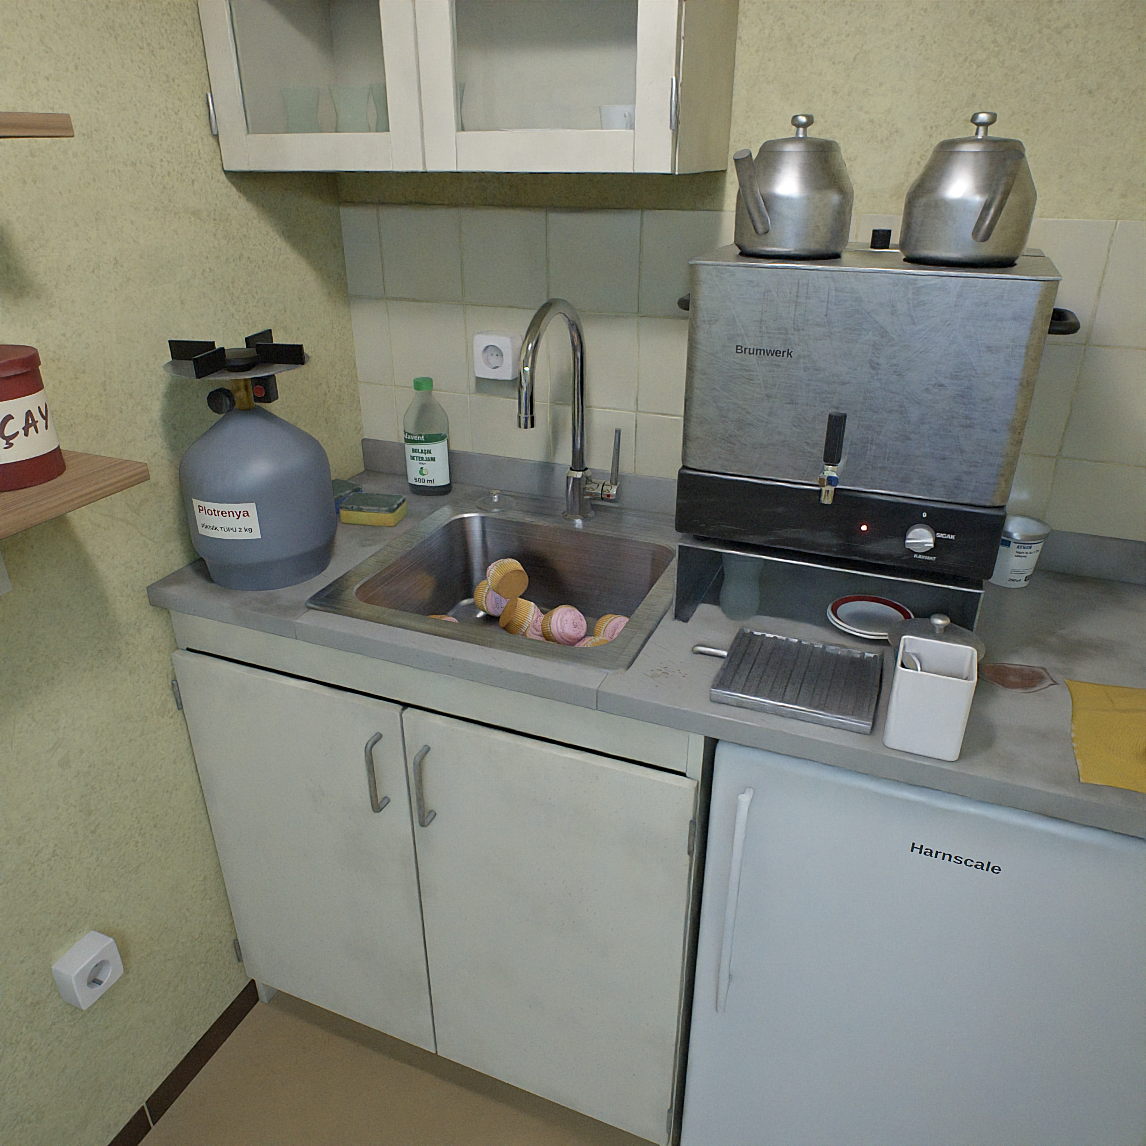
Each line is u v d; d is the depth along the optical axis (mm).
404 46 1053
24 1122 1189
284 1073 1508
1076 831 863
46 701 1113
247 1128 1423
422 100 1072
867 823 949
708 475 1033
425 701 1147
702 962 1133
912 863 947
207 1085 1489
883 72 1106
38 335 1021
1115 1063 951
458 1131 1418
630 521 1426
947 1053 1037
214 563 1198
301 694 1207
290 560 1200
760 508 1024
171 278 1182
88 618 1151
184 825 1381
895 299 878
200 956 1468
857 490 977
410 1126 1426
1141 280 1089
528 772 1101
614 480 1389
